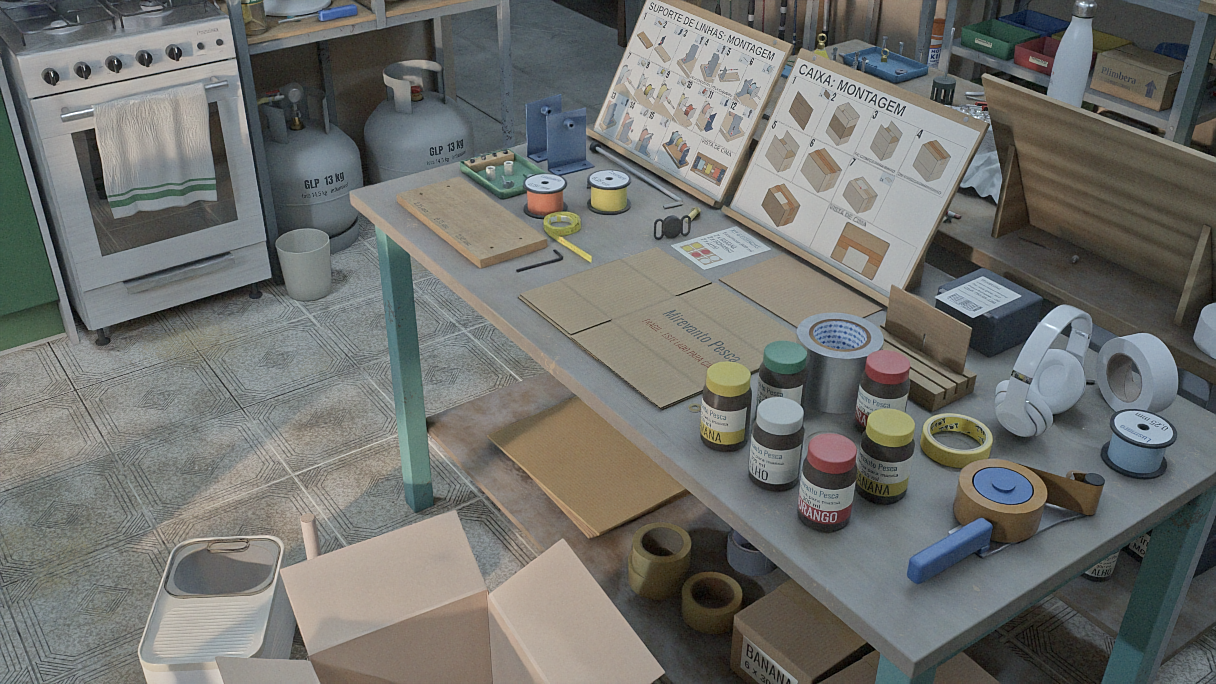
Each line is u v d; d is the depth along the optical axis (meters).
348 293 3.604
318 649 1.817
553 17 5.825
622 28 5.416
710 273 2.088
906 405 1.682
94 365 3.276
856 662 1.933
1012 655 2.117
